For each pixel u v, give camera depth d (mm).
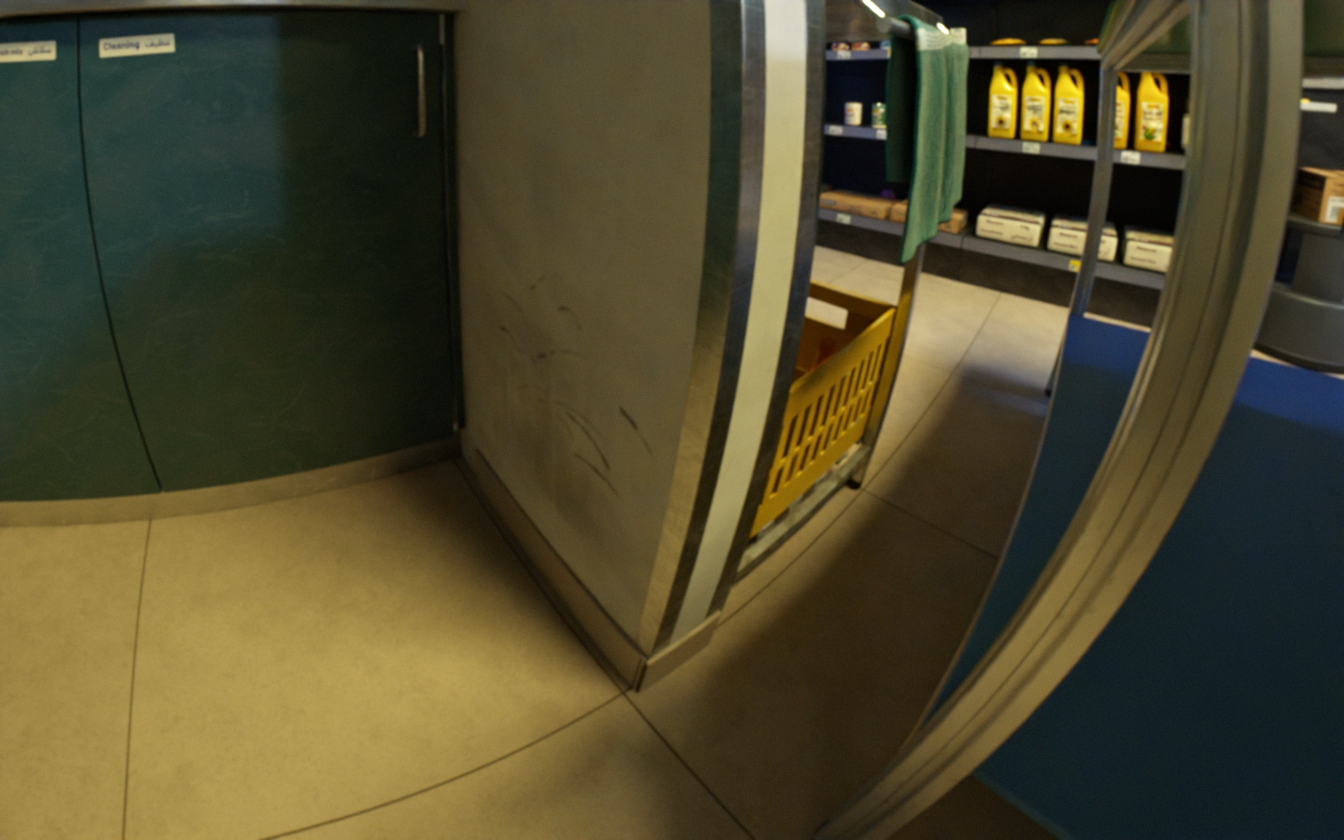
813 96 361
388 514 717
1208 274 84
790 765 243
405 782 272
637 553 413
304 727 323
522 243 615
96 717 254
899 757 150
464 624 503
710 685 373
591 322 488
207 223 611
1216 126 83
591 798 252
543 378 582
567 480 537
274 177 650
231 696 342
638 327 423
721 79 330
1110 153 622
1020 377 808
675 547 363
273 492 713
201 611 459
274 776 254
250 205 637
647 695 375
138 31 548
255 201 640
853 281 1603
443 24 768
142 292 571
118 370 554
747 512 404
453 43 778
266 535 633
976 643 202
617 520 446
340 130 689
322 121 676
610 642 435
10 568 404
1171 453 84
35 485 479
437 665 435
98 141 534
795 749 260
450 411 807
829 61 2253
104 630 375
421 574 592
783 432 491
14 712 213
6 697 225
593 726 342
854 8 436
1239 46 73
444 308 786
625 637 414
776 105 337
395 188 733
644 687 380
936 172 426
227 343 630
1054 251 1107
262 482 704
